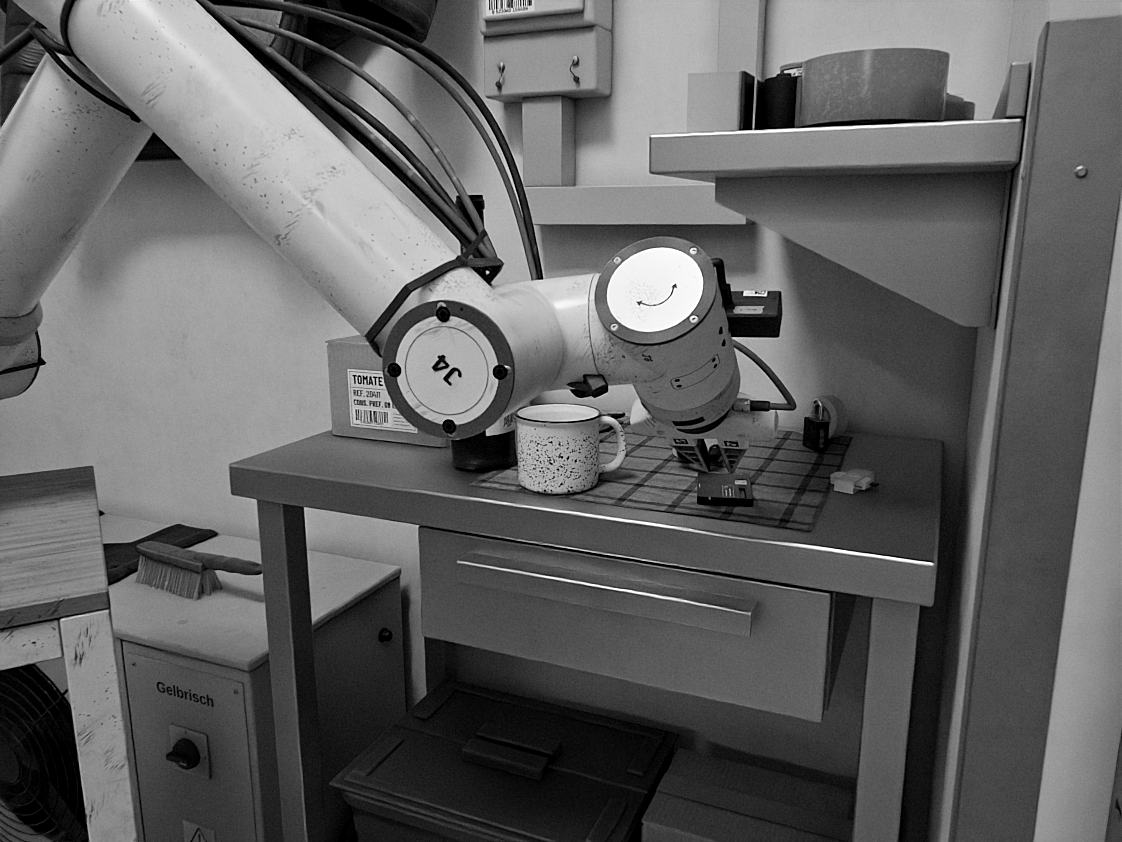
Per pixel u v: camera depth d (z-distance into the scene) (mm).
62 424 1819
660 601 809
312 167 504
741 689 822
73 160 707
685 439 761
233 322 1576
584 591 839
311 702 1124
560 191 1211
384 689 1486
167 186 1572
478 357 484
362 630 1412
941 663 1191
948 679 950
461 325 482
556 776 1178
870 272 732
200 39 513
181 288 1609
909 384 1135
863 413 1165
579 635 882
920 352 1121
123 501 1792
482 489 919
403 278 498
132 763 1323
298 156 504
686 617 801
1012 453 534
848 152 630
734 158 662
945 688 1010
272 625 1086
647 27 1176
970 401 1091
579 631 881
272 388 1571
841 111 645
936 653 1191
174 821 1308
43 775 1514
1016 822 579
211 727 1231
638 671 863
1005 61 1021
